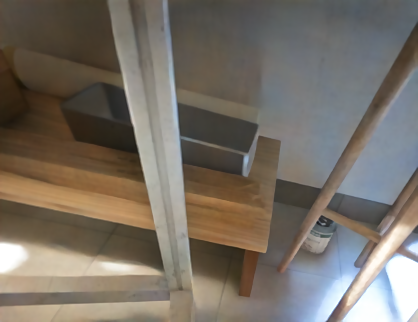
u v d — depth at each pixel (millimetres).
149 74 216
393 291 750
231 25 569
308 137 733
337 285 723
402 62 325
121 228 697
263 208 444
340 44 576
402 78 336
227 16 559
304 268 737
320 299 682
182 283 435
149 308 574
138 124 238
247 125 568
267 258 733
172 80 218
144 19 191
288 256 647
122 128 467
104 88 547
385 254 368
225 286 649
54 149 434
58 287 407
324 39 573
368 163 773
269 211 508
